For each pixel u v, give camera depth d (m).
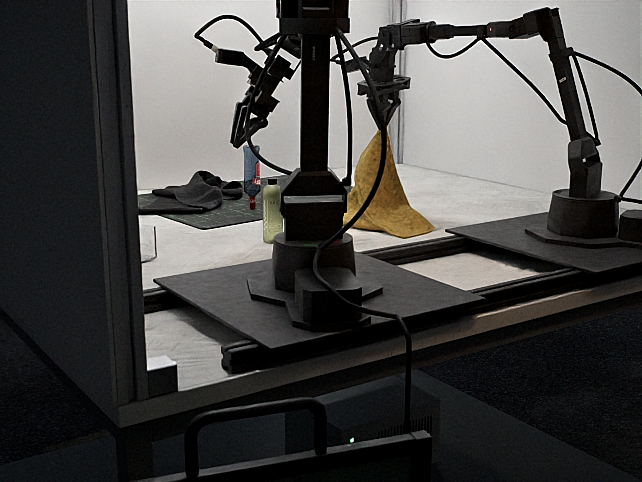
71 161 1.024
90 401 1.148
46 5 1.021
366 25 2.682
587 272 1.470
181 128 2.407
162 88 2.351
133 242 0.994
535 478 2.197
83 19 0.923
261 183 2.453
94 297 1.022
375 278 1.385
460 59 2.535
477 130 2.517
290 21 1.220
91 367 1.070
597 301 1.500
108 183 0.963
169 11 2.318
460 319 1.329
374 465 0.959
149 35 2.300
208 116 2.445
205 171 2.340
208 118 2.446
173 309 1.377
